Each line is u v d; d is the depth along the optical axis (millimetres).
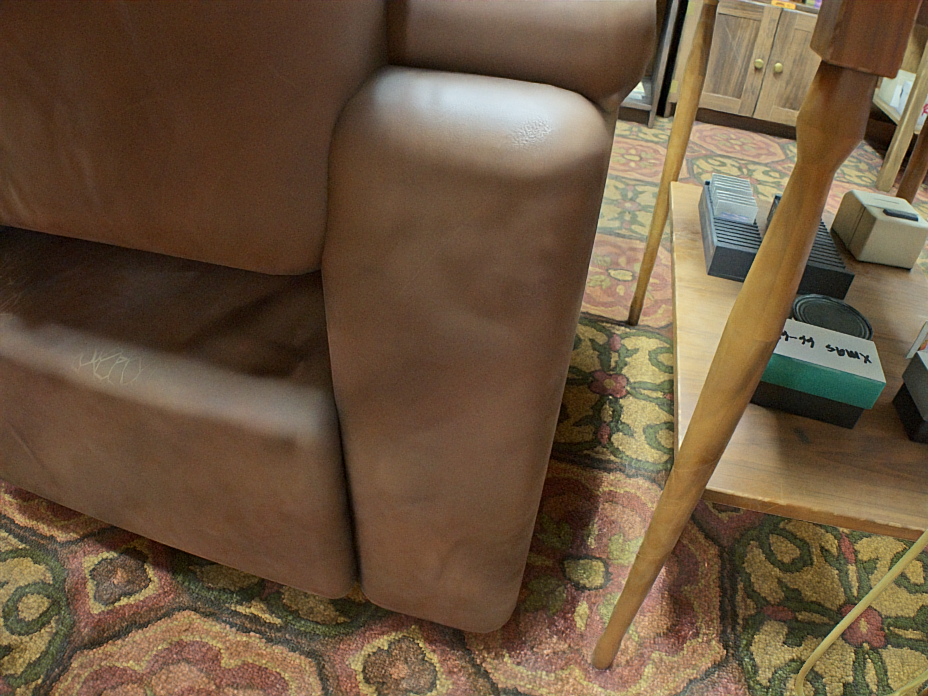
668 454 852
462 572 494
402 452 419
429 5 279
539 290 317
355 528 506
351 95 286
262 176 292
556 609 660
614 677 601
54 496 581
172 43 238
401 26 287
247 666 583
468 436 393
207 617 619
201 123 269
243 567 550
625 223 1404
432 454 412
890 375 570
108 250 562
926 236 719
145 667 567
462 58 292
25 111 287
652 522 457
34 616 589
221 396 421
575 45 275
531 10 271
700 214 809
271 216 311
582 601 669
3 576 619
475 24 279
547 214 289
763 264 307
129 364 438
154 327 474
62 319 474
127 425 455
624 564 709
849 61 232
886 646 627
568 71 284
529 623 645
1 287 505
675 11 1733
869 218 728
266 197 302
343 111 288
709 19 762
